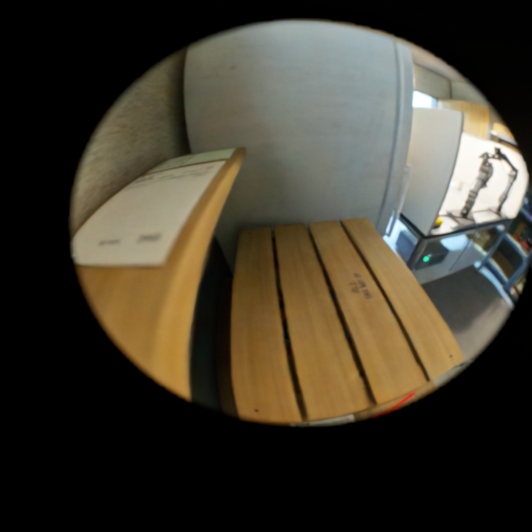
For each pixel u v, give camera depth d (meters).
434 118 0.562
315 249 0.519
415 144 0.740
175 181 0.174
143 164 0.244
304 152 0.432
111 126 0.133
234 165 0.232
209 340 0.389
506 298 1.031
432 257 1.295
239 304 0.264
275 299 0.276
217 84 0.288
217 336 0.425
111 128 0.135
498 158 0.718
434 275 1.294
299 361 0.186
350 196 0.533
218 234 0.539
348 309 0.257
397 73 0.318
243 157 0.320
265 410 0.115
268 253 0.370
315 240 0.405
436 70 1.338
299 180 0.477
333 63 0.292
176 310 0.060
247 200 0.487
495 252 1.533
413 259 0.903
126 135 0.178
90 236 0.085
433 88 1.658
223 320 0.475
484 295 1.193
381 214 0.603
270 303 0.269
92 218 0.110
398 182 0.528
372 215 0.593
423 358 0.164
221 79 0.282
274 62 0.277
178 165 0.246
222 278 0.655
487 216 0.941
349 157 0.457
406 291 0.276
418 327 0.213
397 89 0.352
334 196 0.525
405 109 0.382
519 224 1.067
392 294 0.275
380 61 0.287
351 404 0.121
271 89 0.322
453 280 1.459
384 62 0.288
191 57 0.216
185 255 0.081
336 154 0.447
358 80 0.326
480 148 1.261
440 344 0.176
